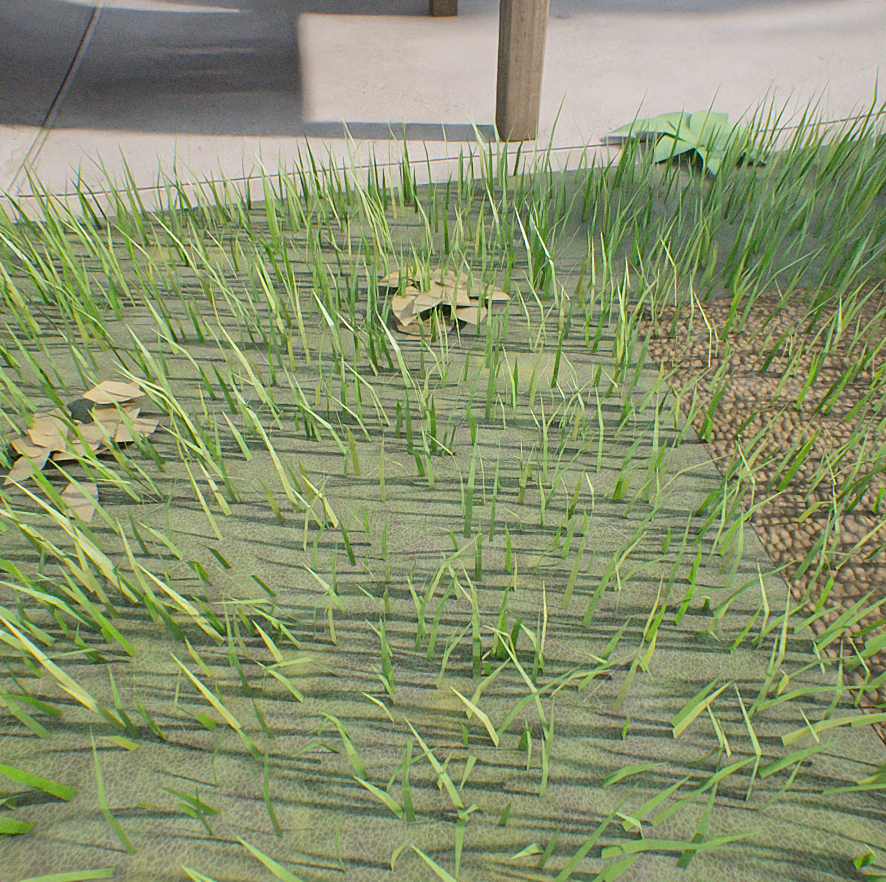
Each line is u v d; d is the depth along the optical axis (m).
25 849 0.276
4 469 0.412
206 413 0.423
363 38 0.997
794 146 0.731
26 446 0.404
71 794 0.284
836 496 0.386
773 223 0.612
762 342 0.480
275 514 0.376
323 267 0.483
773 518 0.382
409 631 0.337
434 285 0.516
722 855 0.270
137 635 0.336
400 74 0.891
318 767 0.293
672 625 0.339
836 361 0.469
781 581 0.356
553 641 0.333
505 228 0.579
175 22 1.034
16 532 0.379
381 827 0.276
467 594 0.320
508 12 0.641
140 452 0.411
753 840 0.273
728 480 0.403
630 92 0.843
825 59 0.900
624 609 0.345
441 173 0.689
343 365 0.434
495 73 0.891
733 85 0.857
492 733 0.291
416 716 0.308
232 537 0.377
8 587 0.355
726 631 0.336
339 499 0.395
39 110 0.793
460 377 0.458
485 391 0.459
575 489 0.363
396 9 1.098
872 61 0.880
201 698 0.314
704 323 0.503
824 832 0.277
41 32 0.955
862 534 0.366
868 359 0.468
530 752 0.277
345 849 0.271
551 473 0.408
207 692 0.282
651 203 0.592
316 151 0.728
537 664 0.306
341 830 0.276
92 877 0.259
